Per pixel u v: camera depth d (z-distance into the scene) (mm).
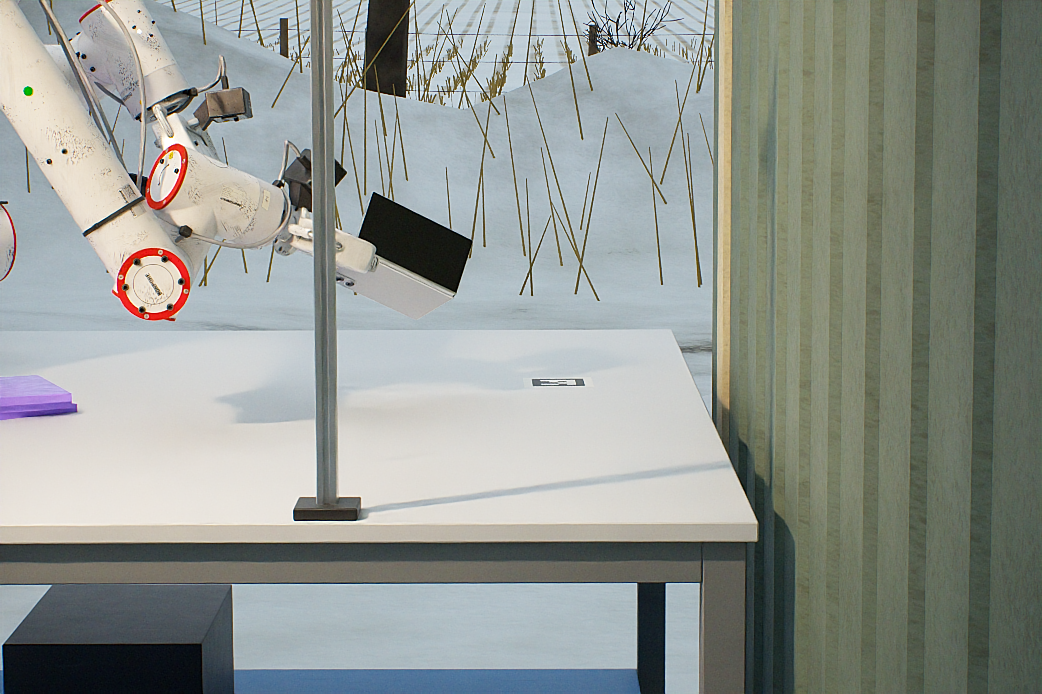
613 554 2397
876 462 1866
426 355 3543
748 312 2997
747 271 2996
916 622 1652
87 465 2694
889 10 1801
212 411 3054
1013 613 1340
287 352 3580
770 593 2726
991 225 1387
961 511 1502
